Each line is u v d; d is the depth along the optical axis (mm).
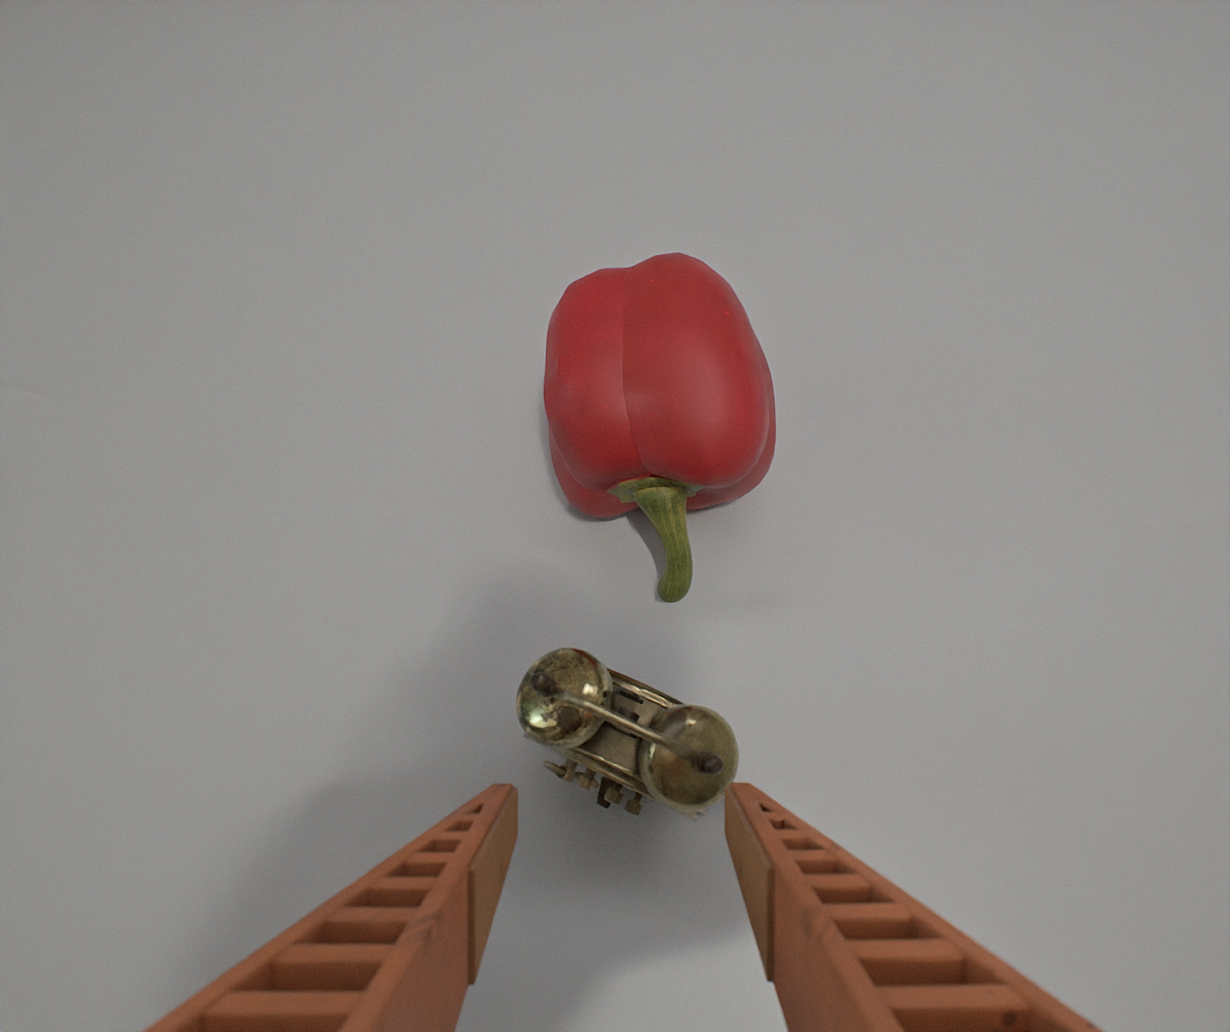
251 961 78
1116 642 248
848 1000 72
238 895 223
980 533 263
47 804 233
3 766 238
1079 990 211
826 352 291
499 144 333
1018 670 245
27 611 257
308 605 256
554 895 223
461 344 294
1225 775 232
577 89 346
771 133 334
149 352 295
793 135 333
